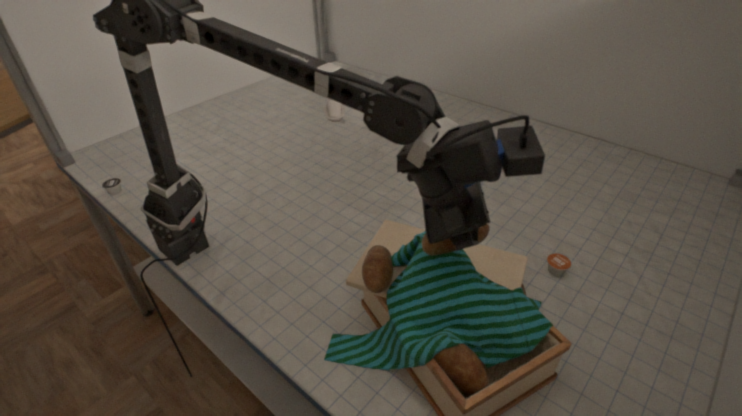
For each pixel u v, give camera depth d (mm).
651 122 1233
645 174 1194
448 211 592
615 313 824
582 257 945
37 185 2571
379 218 1068
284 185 1190
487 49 1461
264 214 1091
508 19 1365
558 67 1333
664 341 772
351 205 1112
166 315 1781
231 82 1703
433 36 1575
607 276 899
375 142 1368
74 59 1270
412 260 716
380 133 552
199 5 625
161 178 843
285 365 754
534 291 872
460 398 595
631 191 1133
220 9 1550
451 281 680
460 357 619
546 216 1059
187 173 873
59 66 1248
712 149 1164
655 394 694
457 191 555
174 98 1552
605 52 1226
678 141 1210
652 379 715
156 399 1492
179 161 1304
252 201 1135
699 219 1037
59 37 1221
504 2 1347
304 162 1283
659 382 711
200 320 1469
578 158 1267
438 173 560
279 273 928
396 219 1063
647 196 1114
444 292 678
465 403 589
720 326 794
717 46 1052
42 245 2141
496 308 674
